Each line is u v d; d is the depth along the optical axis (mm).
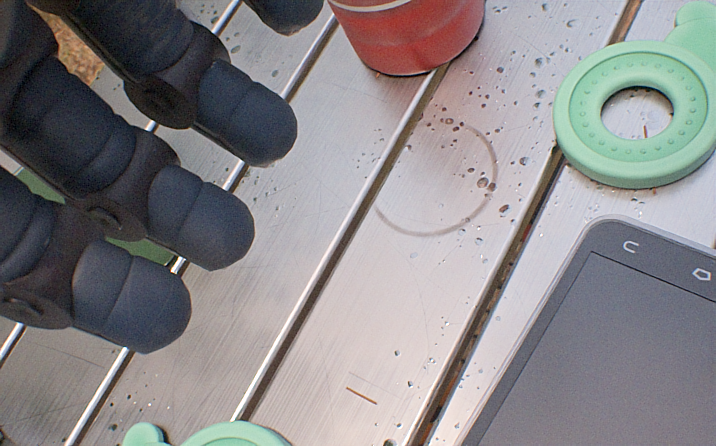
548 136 305
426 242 304
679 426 188
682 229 267
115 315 83
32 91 81
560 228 285
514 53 331
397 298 297
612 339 207
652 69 290
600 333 209
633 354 203
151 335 85
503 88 324
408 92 343
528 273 281
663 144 274
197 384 313
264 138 100
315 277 316
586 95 296
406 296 296
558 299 218
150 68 93
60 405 335
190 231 96
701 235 263
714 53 283
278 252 329
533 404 203
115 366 334
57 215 81
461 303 286
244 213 100
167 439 306
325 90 362
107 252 84
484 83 329
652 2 316
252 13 409
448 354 279
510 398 205
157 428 304
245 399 302
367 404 281
